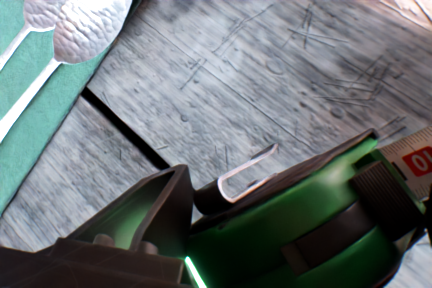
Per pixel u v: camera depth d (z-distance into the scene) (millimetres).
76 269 55
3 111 258
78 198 231
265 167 195
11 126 253
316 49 197
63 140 243
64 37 244
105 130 233
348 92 188
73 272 55
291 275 91
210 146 208
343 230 93
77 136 240
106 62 241
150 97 226
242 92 207
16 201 249
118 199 107
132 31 238
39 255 59
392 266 92
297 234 93
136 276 52
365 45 188
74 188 234
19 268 58
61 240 65
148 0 238
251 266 95
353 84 187
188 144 213
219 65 214
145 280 51
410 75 179
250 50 209
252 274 95
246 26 212
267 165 195
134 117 227
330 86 191
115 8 236
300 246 92
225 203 109
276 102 199
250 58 208
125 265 58
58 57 238
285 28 204
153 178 112
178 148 214
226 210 108
